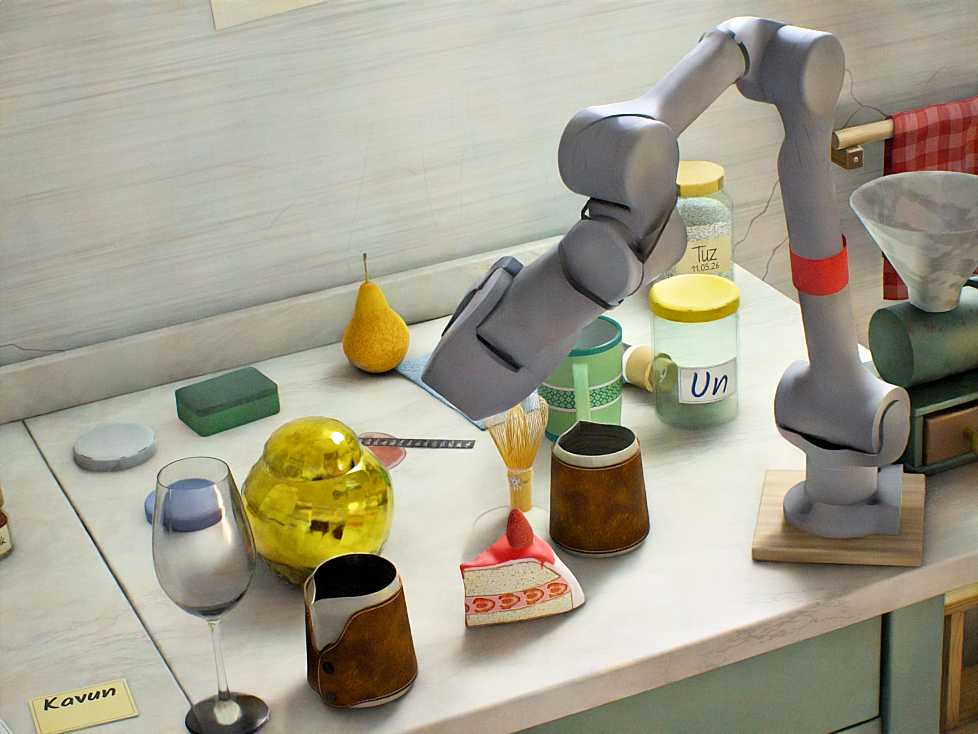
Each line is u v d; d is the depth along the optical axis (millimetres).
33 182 2251
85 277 2314
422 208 2447
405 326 2352
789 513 1973
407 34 2360
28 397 2315
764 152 2603
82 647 1896
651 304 2162
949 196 2081
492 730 1783
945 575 1926
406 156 2415
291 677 1831
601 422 2160
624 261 1600
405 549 2014
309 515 1906
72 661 1876
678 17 2487
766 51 1725
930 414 2142
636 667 1819
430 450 2190
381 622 1757
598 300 1642
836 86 1740
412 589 1948
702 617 1869
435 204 2451
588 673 1804
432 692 1796
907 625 1957
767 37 1724
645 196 1580
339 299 2422
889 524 1937
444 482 2127
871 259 2728
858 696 1977
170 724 1778
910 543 1925
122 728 1777
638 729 1883
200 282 2371
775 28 1730
